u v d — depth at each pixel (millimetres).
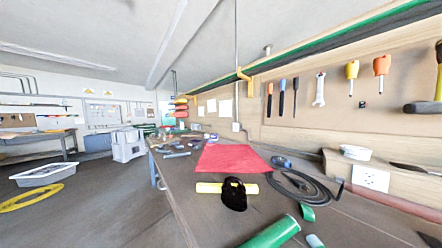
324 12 944
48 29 1070
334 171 393
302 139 569
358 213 259
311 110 520
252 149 731
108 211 888
